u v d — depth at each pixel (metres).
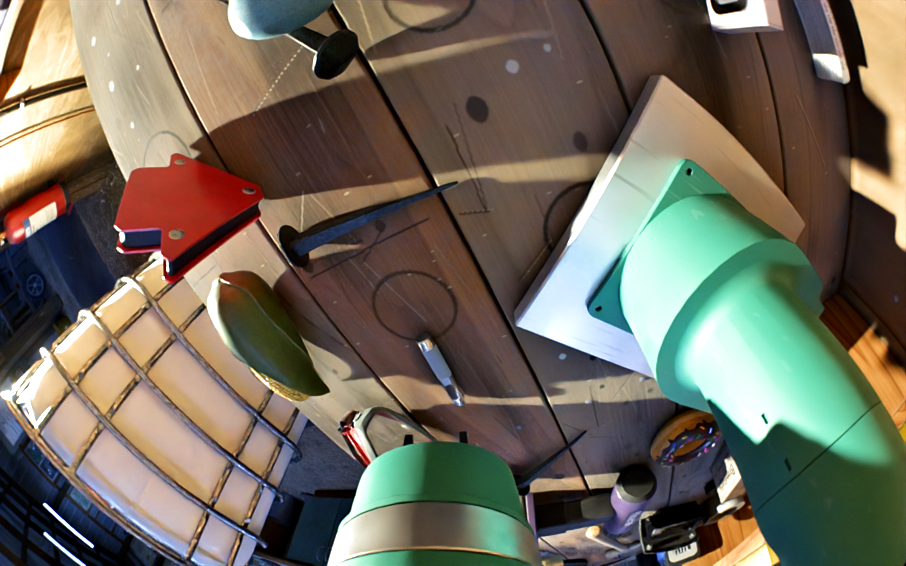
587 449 0.357
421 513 0.085
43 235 1.519
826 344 0.075
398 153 0.210
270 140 0.211
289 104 0.197
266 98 0.195
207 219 0.170
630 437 0.342
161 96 0.192
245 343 0.231
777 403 0.081
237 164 0.221
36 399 0.360
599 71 0.170
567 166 0.203
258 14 0.118
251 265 0.267
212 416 0.909
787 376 0.082
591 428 0.334
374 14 0.165
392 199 0.226
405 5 0.162
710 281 0.130
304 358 0.278
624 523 0.364
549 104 0.185
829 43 0.084
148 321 0.822
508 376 0.299
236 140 0.211
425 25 0.168
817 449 0.053
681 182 0.174
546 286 0.227
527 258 0.239
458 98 0.190
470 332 0.277
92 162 0.951
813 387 0.068
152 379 0.760
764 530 0.062
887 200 0.098
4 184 0.385
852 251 0.172
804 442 0.060
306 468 2.359
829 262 0.198
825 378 0.066
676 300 0.144
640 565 0.634
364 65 0.185
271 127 0.206
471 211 0.226
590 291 0.225
